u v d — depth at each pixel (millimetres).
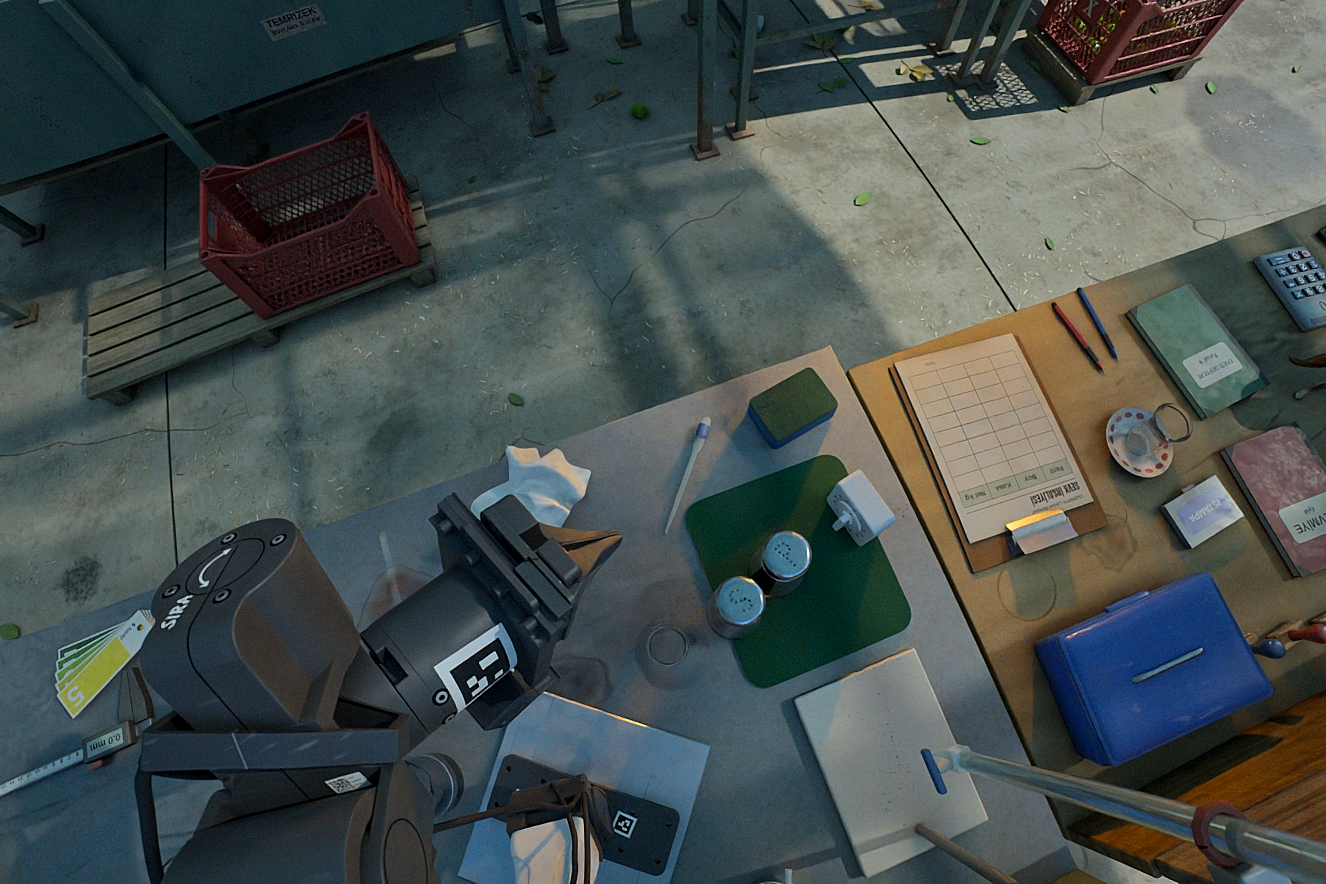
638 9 2336
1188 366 896
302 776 207
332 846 176
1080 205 1951
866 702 657
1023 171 2003
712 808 637
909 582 714
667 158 2039
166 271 1850
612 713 673
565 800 509
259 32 1482
